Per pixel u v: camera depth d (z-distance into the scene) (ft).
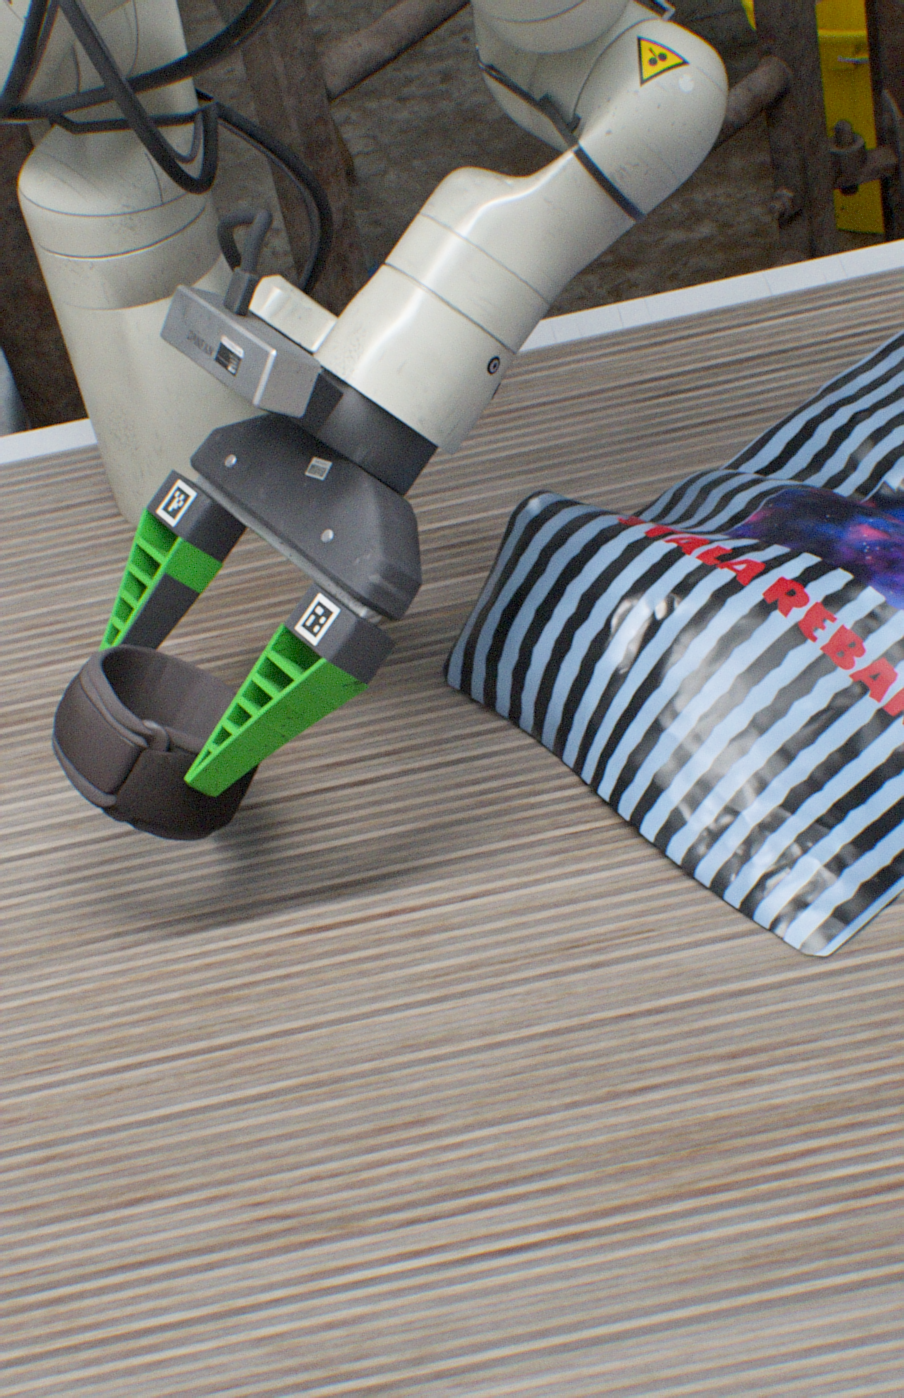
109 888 4.357
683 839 4.160
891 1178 3.696
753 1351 3.533
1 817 4.524
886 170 8.974
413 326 4.045
